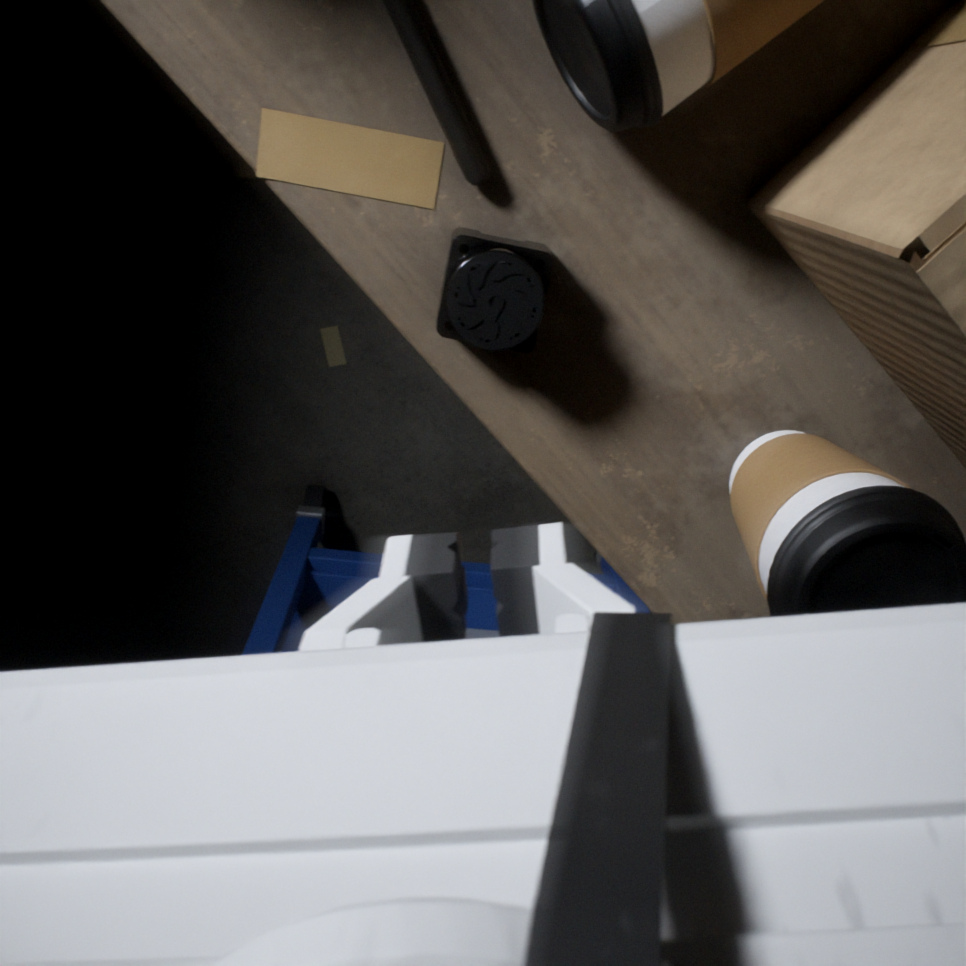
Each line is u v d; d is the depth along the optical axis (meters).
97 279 1.203
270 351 1.243
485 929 0.086
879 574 0.292
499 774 0.119
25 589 1.374
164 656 1.420
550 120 0.339
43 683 0.146
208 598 1.383
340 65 0.331
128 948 0.106
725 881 0.105
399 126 0.339
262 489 1.318
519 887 0.107
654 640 0.135
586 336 0.370
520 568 0.176
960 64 0.276
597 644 0.135
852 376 0.377
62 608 1.387
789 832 0.109
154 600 1.383
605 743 0.111
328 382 1.260
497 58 0.331
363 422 1.282
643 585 0.412
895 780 0.111
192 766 0.127
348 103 0.336
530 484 1.320
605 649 0.134
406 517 1.337
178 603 1.386
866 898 0.101
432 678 0.137
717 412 0.382
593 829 0.096
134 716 0.137
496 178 0.346
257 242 1.188
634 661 0.130
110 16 1.087
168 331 1.231
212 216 1.175
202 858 0.116
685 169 0.346
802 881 0.104
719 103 0.337
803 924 0.099
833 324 0.369
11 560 1.355
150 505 1.325
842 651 0.131
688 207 0.351
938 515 0.291
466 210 0.351
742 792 0.112
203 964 0.101
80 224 1.177
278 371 1.253
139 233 1.182
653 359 0.373
